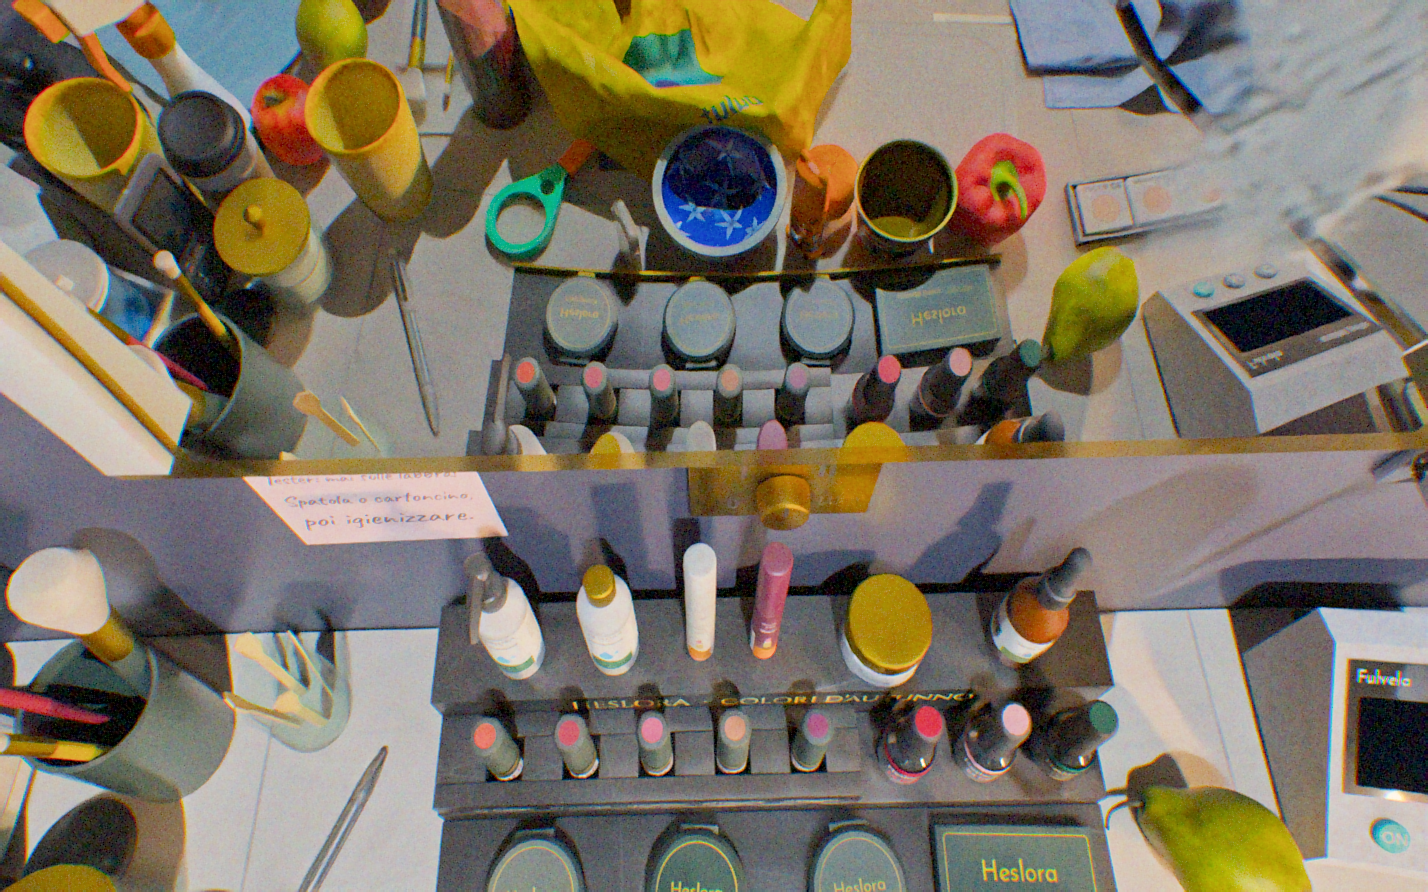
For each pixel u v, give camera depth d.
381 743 0.581
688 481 0.452
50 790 0.571
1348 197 0.264
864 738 0.553
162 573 0.530
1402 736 0.519
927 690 0.526
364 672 0.601
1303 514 0.502
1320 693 0.529
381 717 0.589
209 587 0.549
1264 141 0.245
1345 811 0.524
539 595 0.574
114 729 0.564
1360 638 0.519
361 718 0.588
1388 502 0.492
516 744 0.525
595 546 0.514
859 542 0.519
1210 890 0.501
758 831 0.541
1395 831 0.520
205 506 0.461
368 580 0.546
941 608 0.547
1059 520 0.500
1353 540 0.533
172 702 0.515
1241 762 0.577
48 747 0.454
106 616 0.465
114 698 0.559
